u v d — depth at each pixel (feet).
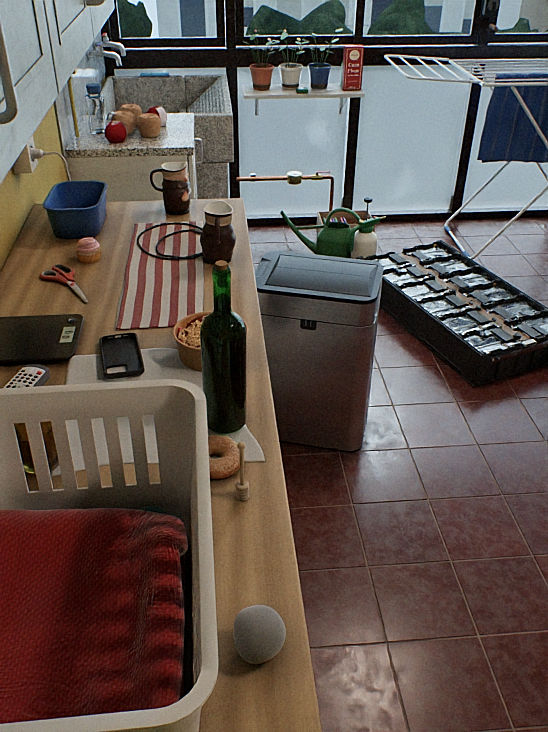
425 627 6.303
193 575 2.769
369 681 5.874
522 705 5.709
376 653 6.088
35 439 3.190
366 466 8.037
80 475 3.677
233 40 11.795
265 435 3.951
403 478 7.879
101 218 6.204
